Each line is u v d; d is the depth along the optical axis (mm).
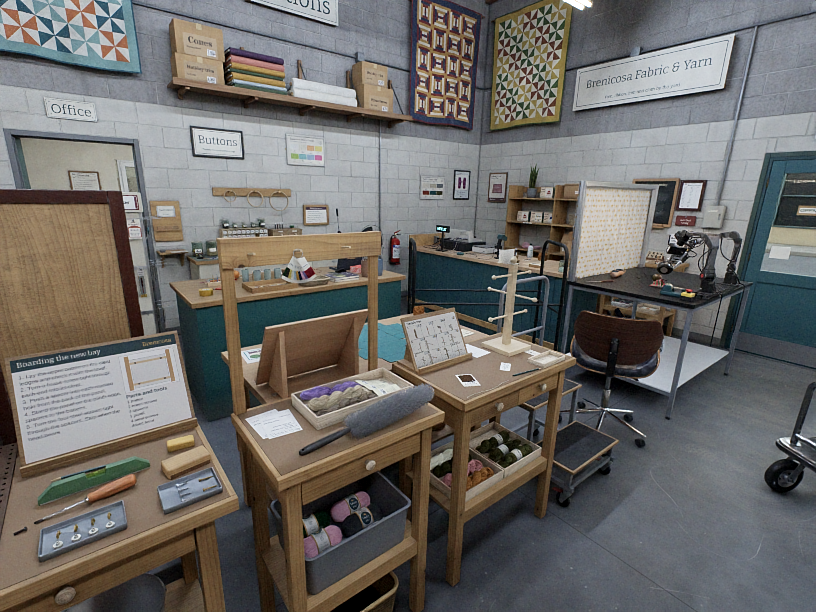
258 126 4776
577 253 3544
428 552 1942
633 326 2491
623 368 2674
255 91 4328
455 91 6289
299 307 3229
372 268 1594
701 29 4430
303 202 5312
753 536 2075
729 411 3294
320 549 1448
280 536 1495
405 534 1591
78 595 895
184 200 4483
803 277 4087
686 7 4504
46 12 3472
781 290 4241
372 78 5167
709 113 4481
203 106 4396
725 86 4338
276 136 4924
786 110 4007
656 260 4921
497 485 1870
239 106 4608
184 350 3400
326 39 5031
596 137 5463
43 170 6047
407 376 1752
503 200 6778
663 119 4829
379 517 1604
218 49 4087
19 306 1361
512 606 1696
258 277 3333
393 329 2403
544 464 2057
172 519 944
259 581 1558
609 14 5120
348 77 5267
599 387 3661
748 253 4396
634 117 5068
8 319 1351
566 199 5556
